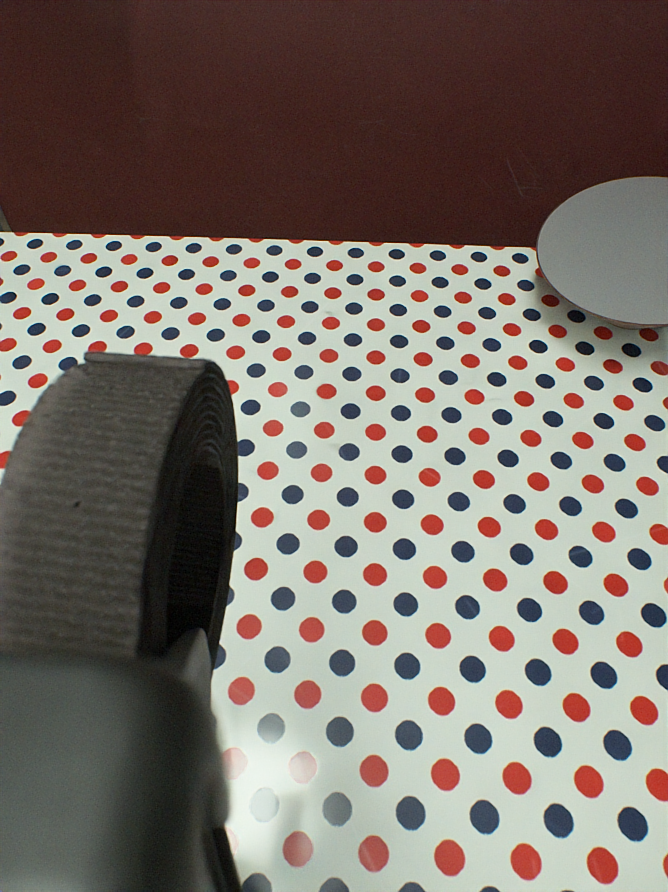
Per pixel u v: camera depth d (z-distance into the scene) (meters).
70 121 0.890
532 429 0.587
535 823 0.403
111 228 1.030
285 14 0.765
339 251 0.738
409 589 0.496
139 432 0.108
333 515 0.534
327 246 0.743
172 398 0.115
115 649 0.098
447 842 0.397
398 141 0.883
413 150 0.892
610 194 0.644
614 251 0.604
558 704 0.446
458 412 0.599
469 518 0.533
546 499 0.543
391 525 0.529
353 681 0.455
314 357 0.640
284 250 0.739
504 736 0.434
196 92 0.847
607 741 0.431
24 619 0.098
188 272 0.716
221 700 0.448
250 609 0.487
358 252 0.737
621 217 0.624
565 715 0.441
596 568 0.506
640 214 0.621
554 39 0.767
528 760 0.425
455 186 0.931
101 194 0.981
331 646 0.470
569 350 0.645
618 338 0.655
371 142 0.887
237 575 0.503
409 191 0.943
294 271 0.717
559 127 0.852
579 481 0.554
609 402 0.605
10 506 0.100
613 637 0.473
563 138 0.863
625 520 0.531
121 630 0.098
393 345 0.649
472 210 0.961
